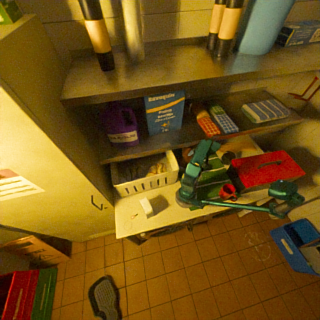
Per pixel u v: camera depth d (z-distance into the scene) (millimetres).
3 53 339
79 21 577
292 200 543
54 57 595
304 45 680
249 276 1443
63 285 1437
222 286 1402
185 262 1522
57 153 505
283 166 965
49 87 508
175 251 1583
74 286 1430
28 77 409
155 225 917
